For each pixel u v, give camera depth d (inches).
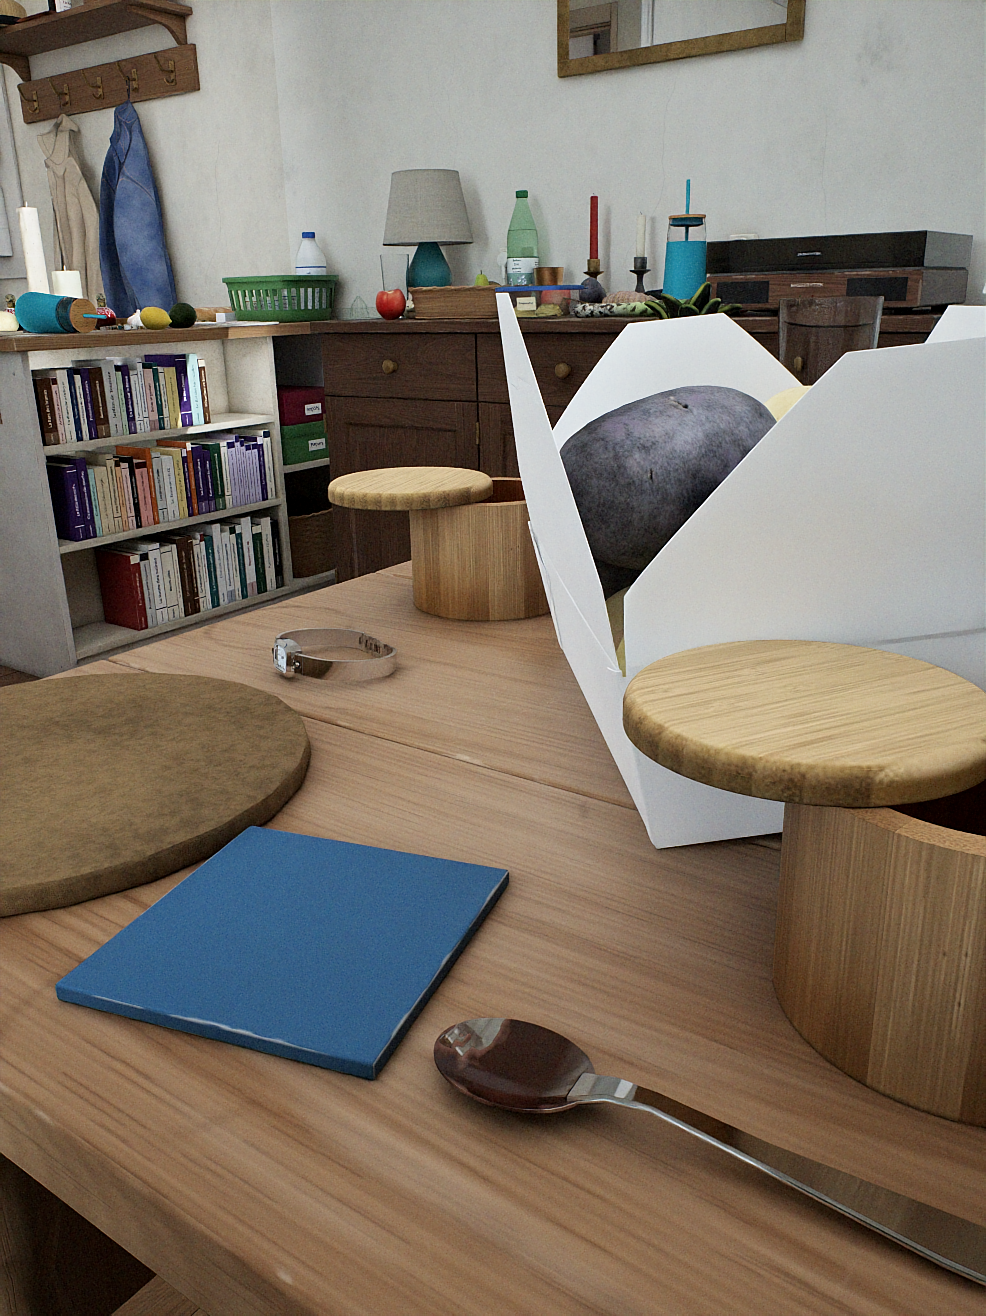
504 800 14.59
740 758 9.02
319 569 133.07
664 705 10.08
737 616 11.83
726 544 11.29
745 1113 8.96
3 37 138.69
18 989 10.83
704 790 12.86
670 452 14.35
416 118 115.56
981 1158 8.43
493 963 11.05
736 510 11.03
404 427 105.06
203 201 137.72
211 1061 9.74
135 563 109.91
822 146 92.40
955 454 10.89
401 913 11.63
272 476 123.01
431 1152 8.64
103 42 140.38
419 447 104.46
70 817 13.57
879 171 90.32
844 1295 7.32
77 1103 9.27
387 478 23.02
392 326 101.24
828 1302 7.27
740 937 11.38
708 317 19.83
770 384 20.03
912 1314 7.17
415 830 13.84
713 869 12.72
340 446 110.54
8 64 148.21
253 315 123.85
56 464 103.56
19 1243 17.28
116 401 104.87
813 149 92.90
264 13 123.64
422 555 22.83
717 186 98.64
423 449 104.24
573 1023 10.11
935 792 8.85
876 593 11.83
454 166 114.44
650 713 9.92
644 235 100.45
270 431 122.01
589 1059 9.25
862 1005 9.04
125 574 110.49
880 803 8.77
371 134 119.57
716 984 10.62
